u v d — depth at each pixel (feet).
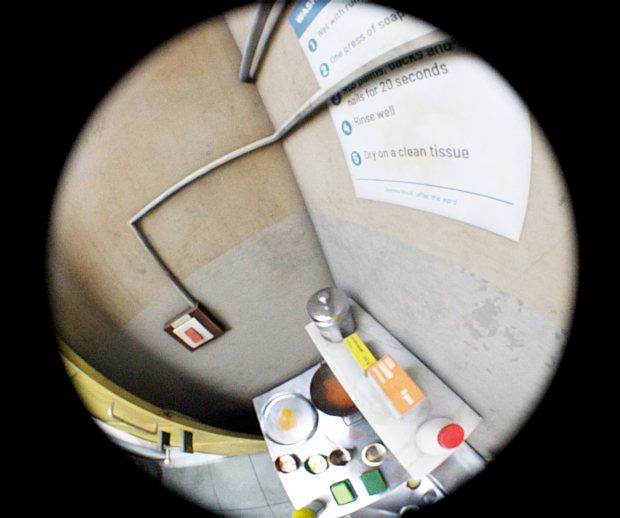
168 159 0.872
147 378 1.385
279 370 2.312
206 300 1.441
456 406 0.639
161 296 1.219
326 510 0.674
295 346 2.217
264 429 1.676
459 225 0.404
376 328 1.367
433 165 0.377
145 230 0.979
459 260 0.459
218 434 1.423
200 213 1.152
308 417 1.739
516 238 0.243
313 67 0.441
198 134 0.897
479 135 0.212
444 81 0.187
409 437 0.631
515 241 0.250
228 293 1.517
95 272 0.807
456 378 0.679
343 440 1.423
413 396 0.590
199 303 1.399
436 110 0.261
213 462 2.755
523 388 0.247
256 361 2.033
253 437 1.920
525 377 0.247
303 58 0.432
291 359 2.307
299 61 0.460
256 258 1.509
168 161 0.878
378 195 0.665
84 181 0.522
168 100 0.652
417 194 0.490
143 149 0.735
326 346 1.401
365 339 1.326
